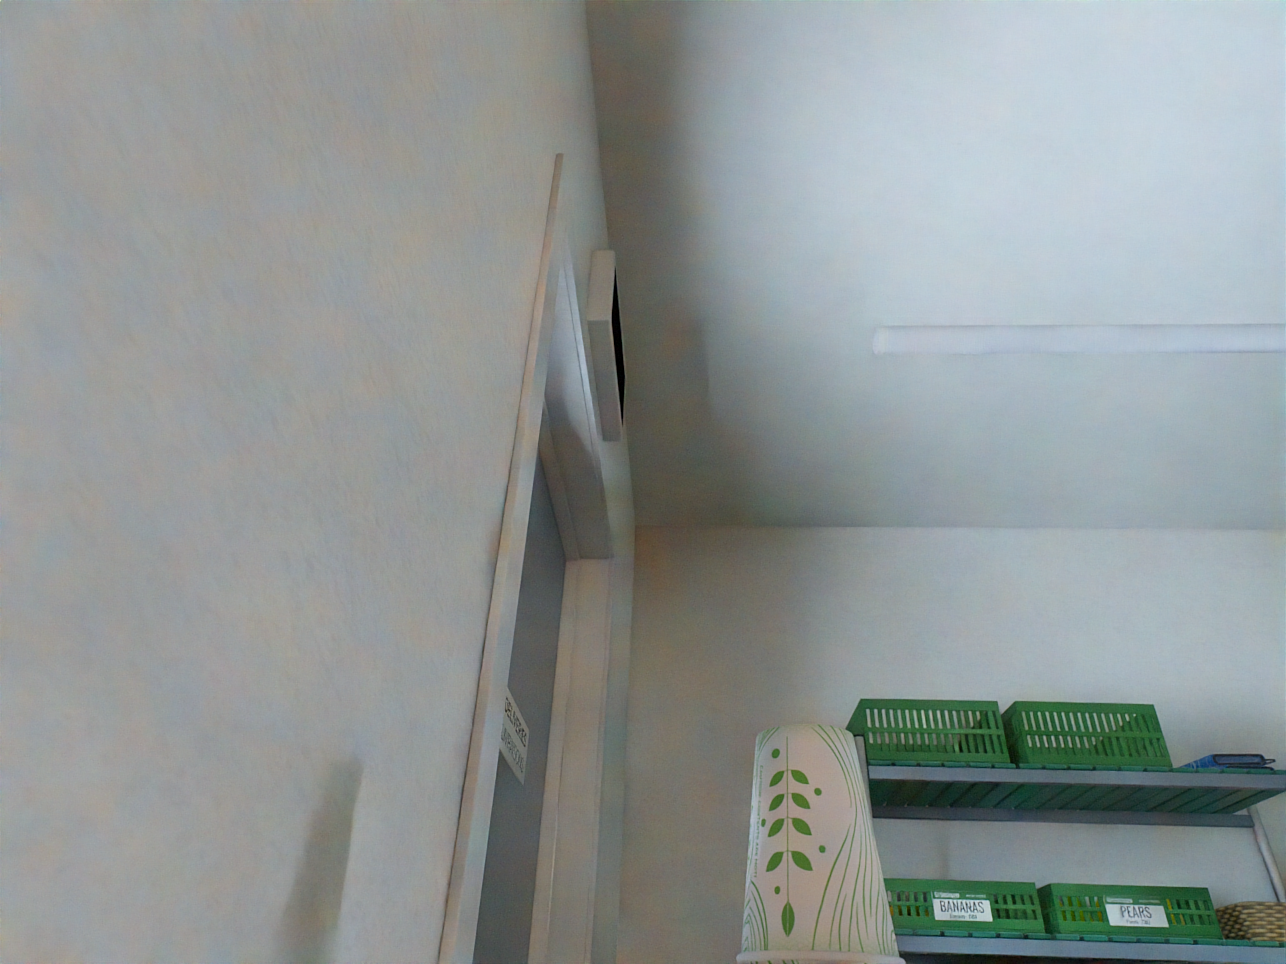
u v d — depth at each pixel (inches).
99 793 10.82
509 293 35.46
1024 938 76.03
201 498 13.06
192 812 12.86
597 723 72.10
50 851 9.99
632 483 112.68
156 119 11.92
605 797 78.36
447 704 26.53
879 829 97.64
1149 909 76.88
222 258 13.62
